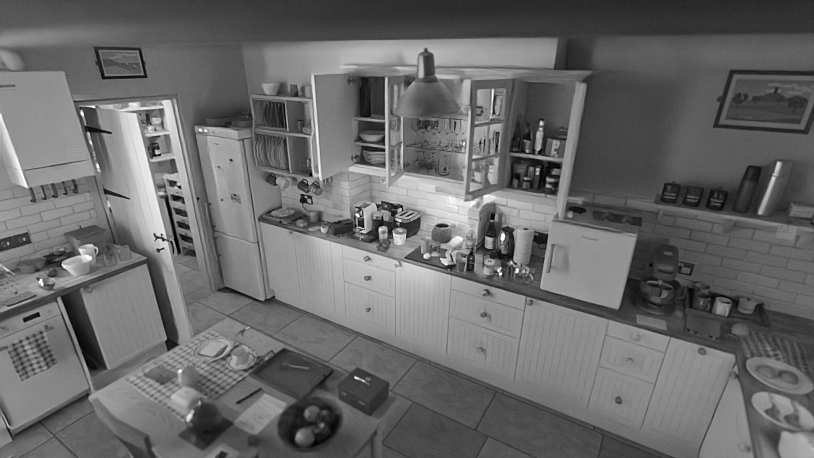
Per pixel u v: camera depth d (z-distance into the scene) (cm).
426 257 306.7
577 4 22.6
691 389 237.6
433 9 26.7
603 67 256.5
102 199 331.7
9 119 254.4
